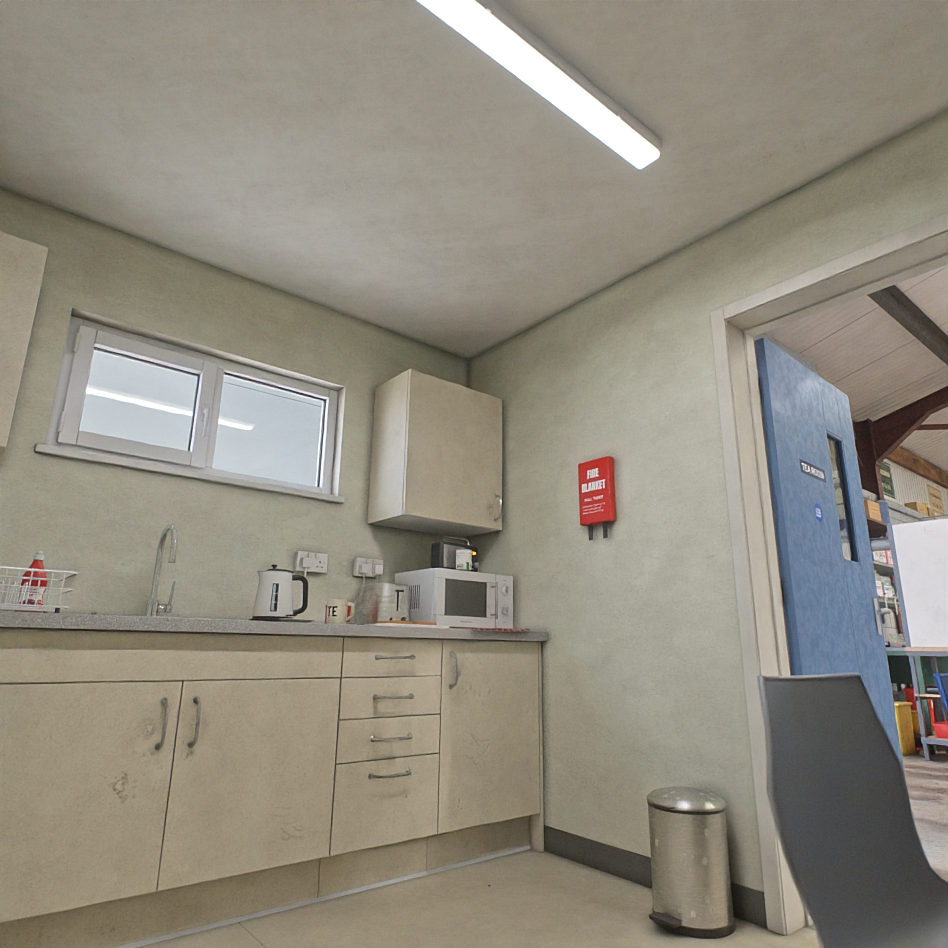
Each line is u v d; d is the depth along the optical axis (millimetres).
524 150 2203
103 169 2323
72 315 2560
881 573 7137
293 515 2914
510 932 1940
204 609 2592
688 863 1978
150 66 1905
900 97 1969
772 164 2248
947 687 1248
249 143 2192
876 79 1909
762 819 2056
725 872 1994
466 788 2533
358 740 2285
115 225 2635
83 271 2550
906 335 6541
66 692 1769
